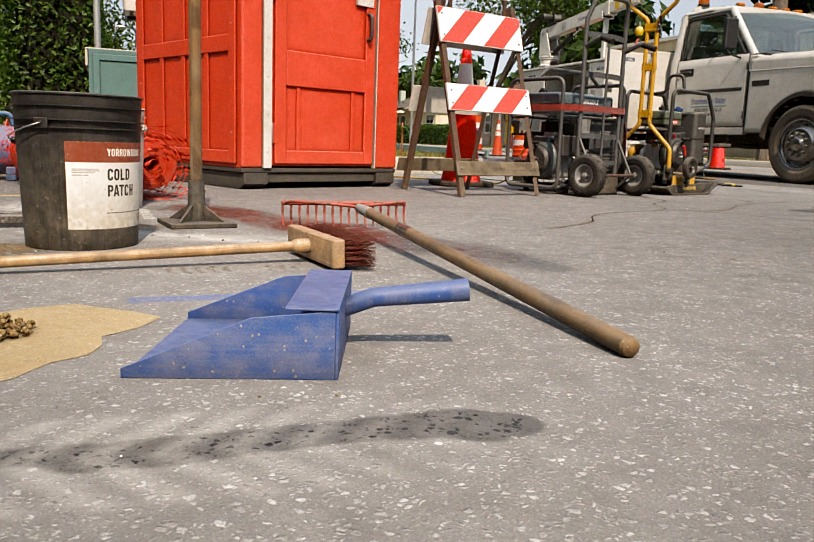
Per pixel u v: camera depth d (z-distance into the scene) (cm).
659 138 498.9
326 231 179.8
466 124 512.5
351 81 446.6
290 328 90.3
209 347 89.9
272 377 91.2
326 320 90.5
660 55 976.8
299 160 429.0
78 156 177.7
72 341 104.0
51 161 177.1
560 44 1216.6
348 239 170.1
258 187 418.8
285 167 430.4
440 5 418.7
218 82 414.6
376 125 466.5
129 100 184.4
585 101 473.0
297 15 416.2
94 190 180.9
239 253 169.6
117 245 187.5
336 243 163.8
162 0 449.1
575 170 453.5
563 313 120.1
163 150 325.8
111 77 550.0
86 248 182.7
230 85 403.8
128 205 189.0
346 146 453.1
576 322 116.4
